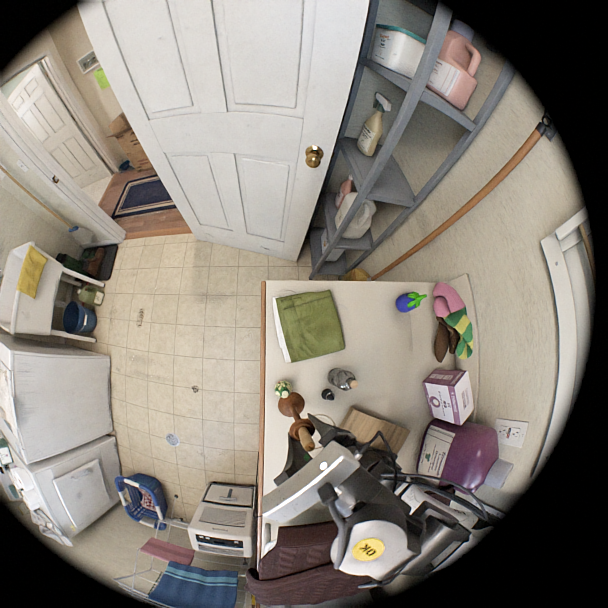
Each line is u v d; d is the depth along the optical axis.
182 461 0.997
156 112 0.475
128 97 0.382
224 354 1.250
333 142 0.484
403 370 0.369
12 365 0.365
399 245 0.704
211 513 0.585
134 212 1.657
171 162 0.744
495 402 0.177
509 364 0.170
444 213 0.420
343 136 0.622
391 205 0.727
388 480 0.167
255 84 0.358
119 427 1.058
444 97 0.176
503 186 0.169
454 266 0.404
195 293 1.385
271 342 0.407
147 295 1.391
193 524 0.468
